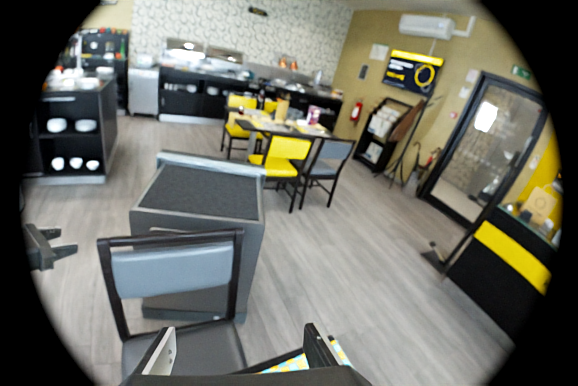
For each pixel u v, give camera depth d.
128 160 2.608
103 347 1.041
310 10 4.532
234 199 1.105
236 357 0.816
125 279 0.679
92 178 2.071
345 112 5.348
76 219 1.680
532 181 2.486
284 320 1.481
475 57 2.944
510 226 1.602
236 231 0.803
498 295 1.662
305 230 2.346
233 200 1.096
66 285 1.232
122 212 1.898
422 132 3.790
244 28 4.232
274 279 1.741
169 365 0.127
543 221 1.590
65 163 2.034
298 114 2.930
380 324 1.619
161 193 1.001
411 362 1.406
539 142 2.372
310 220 2.518
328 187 3.337
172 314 1.249
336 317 1.591
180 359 0.755
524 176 2.569
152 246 0.974
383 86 4.404
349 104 5.225
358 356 1.380
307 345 0.147
